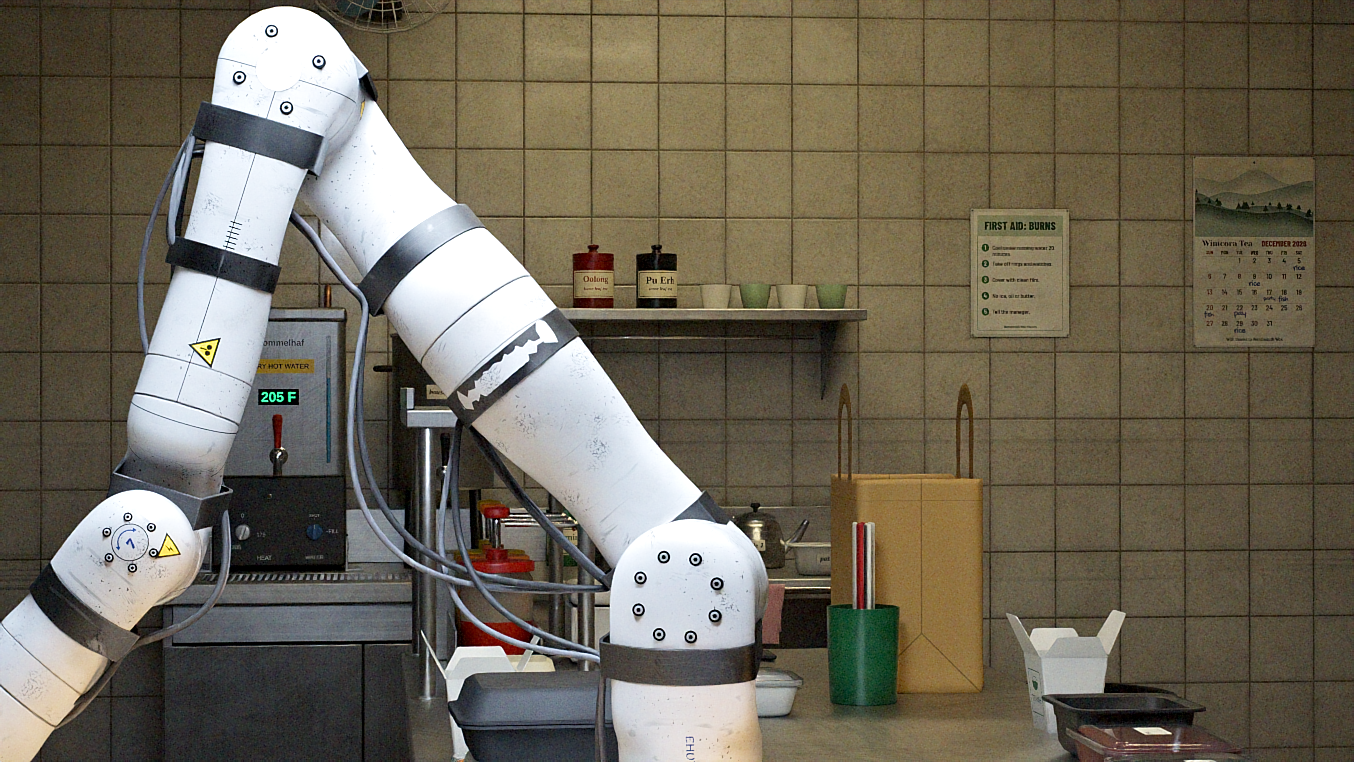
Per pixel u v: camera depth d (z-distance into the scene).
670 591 1.768
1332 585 6.588
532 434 1.821
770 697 3.704
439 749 3.387
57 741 6.274
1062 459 6.520
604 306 6.217
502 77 6.382
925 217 6.486
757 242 6.444
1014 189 6.508
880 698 3.845
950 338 6.492
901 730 3.568
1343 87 6.593
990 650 6.501
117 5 6.290
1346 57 6.593
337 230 1.880
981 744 3.429
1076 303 6.524
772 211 6.448
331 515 6.033
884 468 6.475
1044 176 6.516
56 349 6.275
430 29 6.365
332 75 1.818
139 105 6.295
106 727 6.285
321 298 6.338
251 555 6.014
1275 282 6.571
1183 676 6.549
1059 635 3.639
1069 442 6.521
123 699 6.290
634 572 1.776
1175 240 6.549
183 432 1.795
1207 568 6.556
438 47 6.367
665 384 6.421
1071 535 6.522
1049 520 6.516
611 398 1.839
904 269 6.480
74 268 6.279
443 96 6.368
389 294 1.839
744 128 6.441
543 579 5.773
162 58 6.301
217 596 1.823
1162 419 6.545
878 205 6.474
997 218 6.499
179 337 1.805
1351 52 6.595
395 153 1.886
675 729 1.770
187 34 6.307
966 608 3.999
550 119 6.394
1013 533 6.507
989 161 6.502
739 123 6.440
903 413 6.480
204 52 6.311
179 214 1.876
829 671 3.877
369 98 1.896
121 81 6.291
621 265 6.410
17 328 6.266
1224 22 6.562
